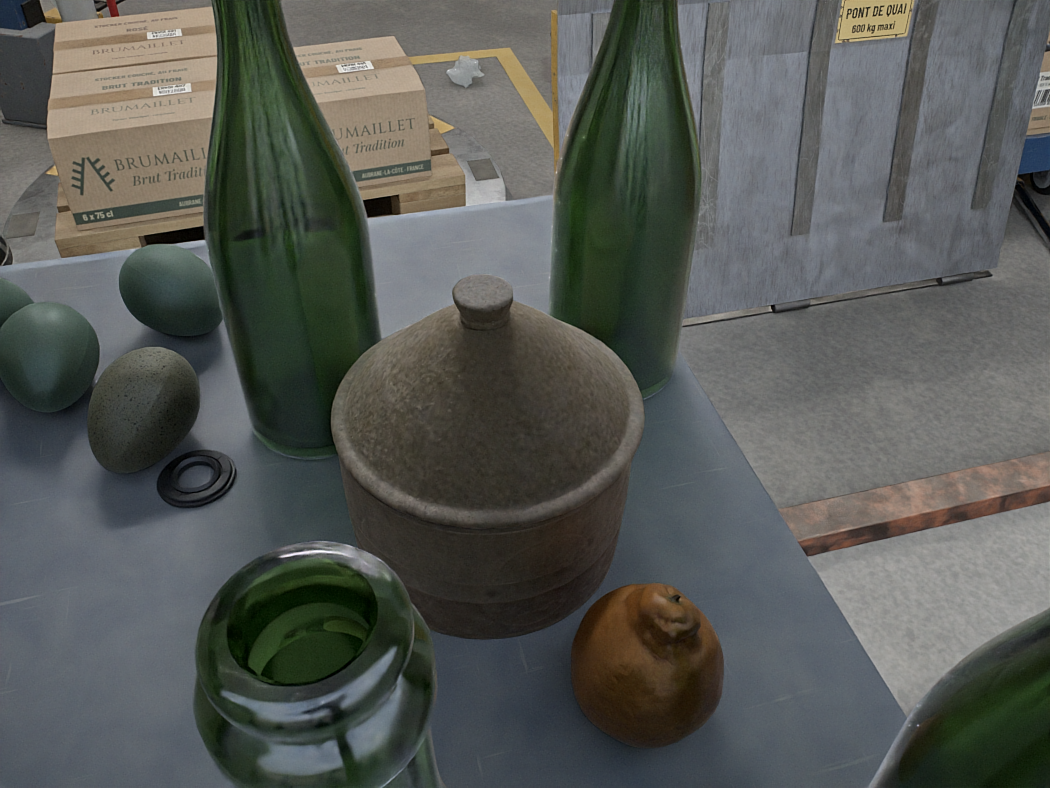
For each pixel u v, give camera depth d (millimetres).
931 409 1711
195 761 414
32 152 2417
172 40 1944
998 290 2000
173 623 468
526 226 757
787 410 1705
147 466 535
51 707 433
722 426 582
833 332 1882
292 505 528
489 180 2183
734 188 1761
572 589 458
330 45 1932
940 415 1699
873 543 1472
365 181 1862
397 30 3087
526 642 463
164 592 482
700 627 398
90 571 492
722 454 563
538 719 432
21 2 2345
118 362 531
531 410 406
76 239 1722
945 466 1602
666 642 383
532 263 716
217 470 539
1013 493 1492
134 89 1757
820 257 1887
